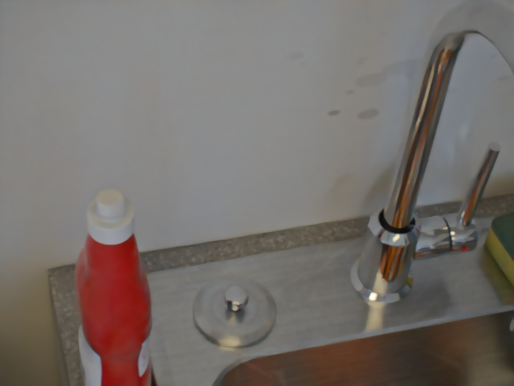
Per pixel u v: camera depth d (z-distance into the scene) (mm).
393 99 950
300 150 969
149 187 955
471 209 957
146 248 1015
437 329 999
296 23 858
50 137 882
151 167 937
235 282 992
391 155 1005
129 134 901
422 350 1016
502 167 1061
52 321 1061
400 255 953
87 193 941
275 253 1021
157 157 930
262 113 923
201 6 822
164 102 885
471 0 745
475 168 1051
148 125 899
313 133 957
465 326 1007
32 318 1050
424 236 964
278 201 1013
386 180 1030
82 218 963
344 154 988
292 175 991
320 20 862
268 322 970
